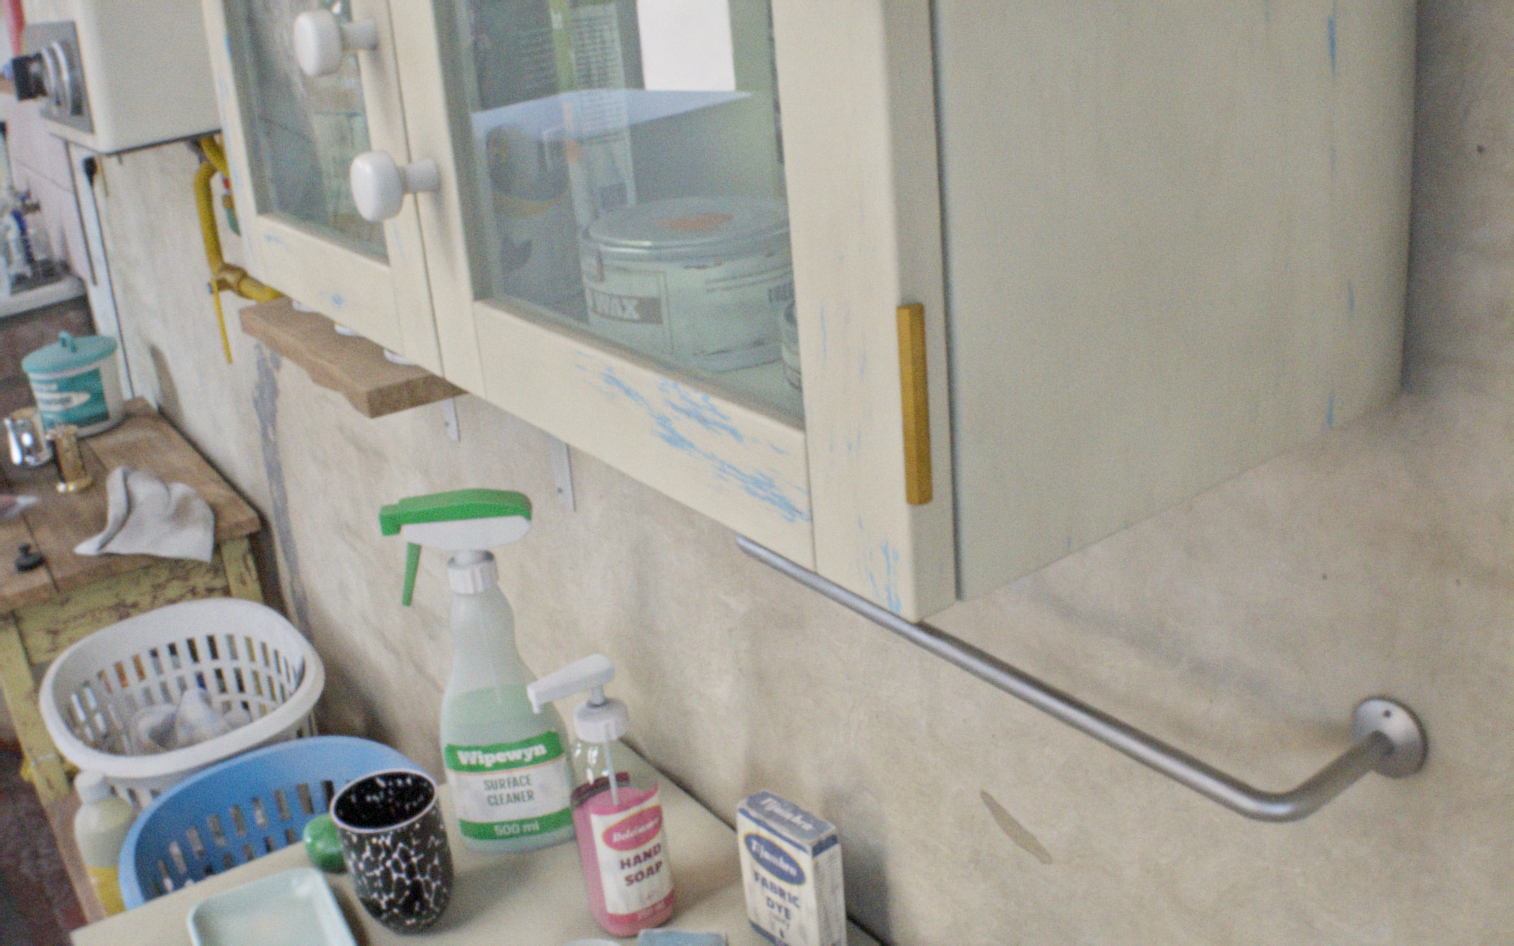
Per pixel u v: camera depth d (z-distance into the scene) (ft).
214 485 7.012
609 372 1.545
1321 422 1.523
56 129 4.405
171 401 8.148
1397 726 1.729
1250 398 1.428
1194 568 1.984
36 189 10.964
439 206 1.812
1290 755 1.923
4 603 5.959
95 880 4.795
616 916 2.998
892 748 2.761
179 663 8.646
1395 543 1.688
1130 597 2.107
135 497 6.624
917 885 2.828
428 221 1.857
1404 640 1.713
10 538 6.576
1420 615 1.684
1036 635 2.312
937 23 1.067
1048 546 1.294
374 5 1.817
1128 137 1.220
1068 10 1.140
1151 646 2.098
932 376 1.153
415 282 1.958
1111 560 2.119
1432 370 1.580
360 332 2.223
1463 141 1.463
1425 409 1.602
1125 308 1.274
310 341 3.532
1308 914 1.968
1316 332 1.473
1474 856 1.698
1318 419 1.517
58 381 7.736
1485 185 1.456
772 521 1.355
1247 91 1.304
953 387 1.177
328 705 6.822
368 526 5.304
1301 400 1.487
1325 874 1.922
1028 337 1.208
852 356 1.178
